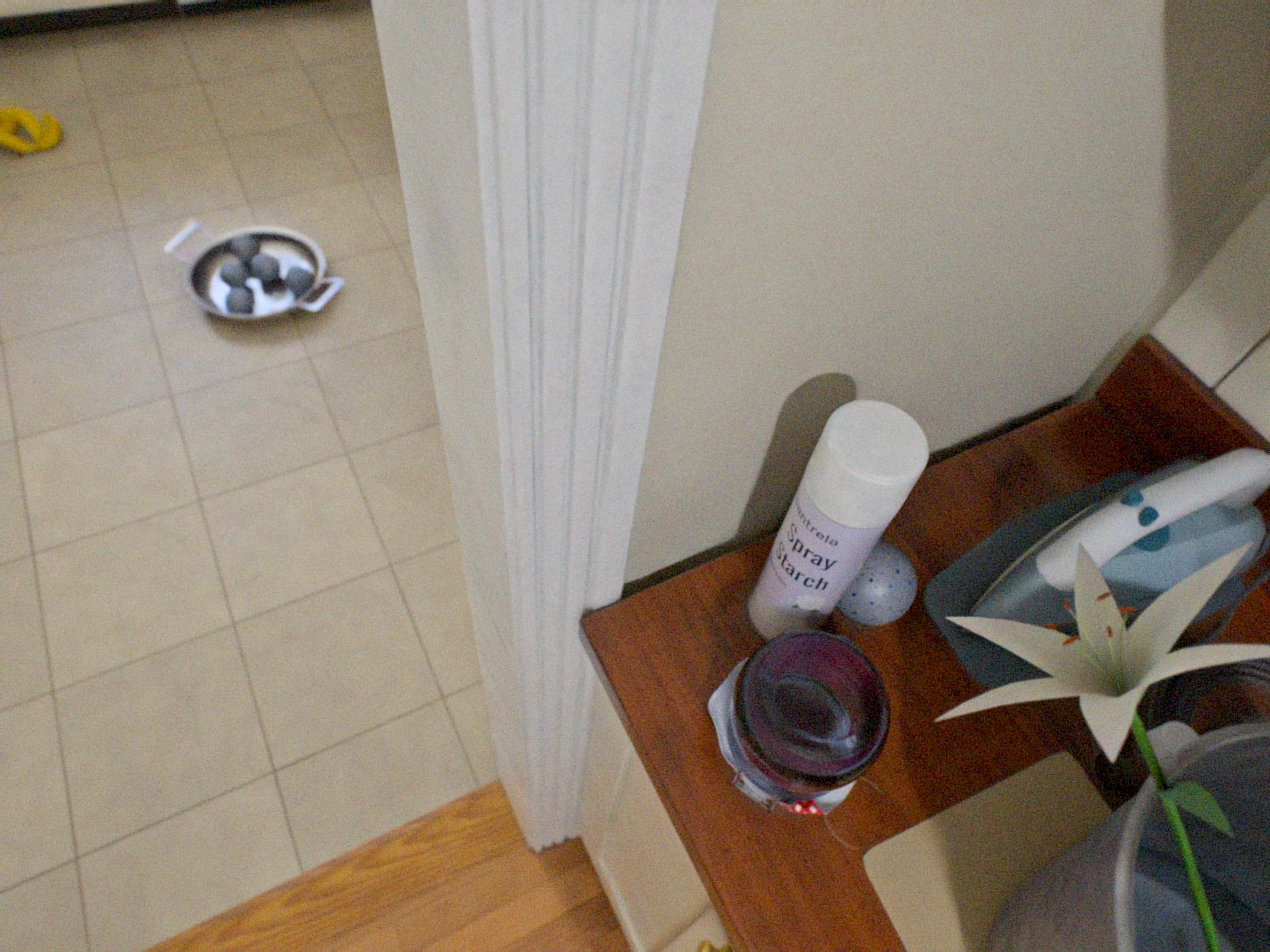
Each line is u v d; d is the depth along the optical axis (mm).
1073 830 619
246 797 1413
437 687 1555
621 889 1190
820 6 350
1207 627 733
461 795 1450
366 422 1883
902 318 595
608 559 626
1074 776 642
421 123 391
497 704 1045
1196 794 367
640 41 310
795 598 617
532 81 306
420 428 1888
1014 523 772
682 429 568
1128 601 693
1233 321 737
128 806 1387
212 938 1290
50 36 2596
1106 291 738
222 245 2106
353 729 1495
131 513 1693
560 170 336
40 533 1648
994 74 437
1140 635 385
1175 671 347
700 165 387
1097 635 400
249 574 1644
